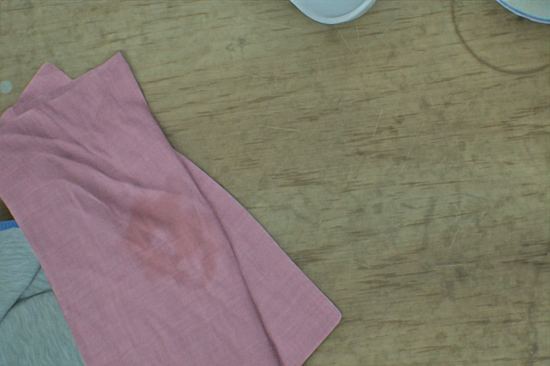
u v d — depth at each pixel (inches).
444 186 30.16
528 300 29.38
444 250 29.72
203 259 29.24
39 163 29.41
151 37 31.26
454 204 30.03
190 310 28.96
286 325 29.16
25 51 31.18
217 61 31.08
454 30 31.27
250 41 31.22
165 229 29.34
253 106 30.74
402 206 30.02
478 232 29.84
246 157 30.38
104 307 28.60
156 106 30.76
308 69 31.01
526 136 30.50
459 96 30.79
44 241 28.59
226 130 30.58
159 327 28.73
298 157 30.38
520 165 30.29
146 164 29.99
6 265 28.35
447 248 29.73
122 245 28.89
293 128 30.58
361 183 30.19
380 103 30.75
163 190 29.72
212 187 30.09
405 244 29.77
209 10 31.46
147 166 29.97
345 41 31.21
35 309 28.40
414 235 29.83
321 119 30.64
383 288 29.47
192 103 30.77
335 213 29.98
